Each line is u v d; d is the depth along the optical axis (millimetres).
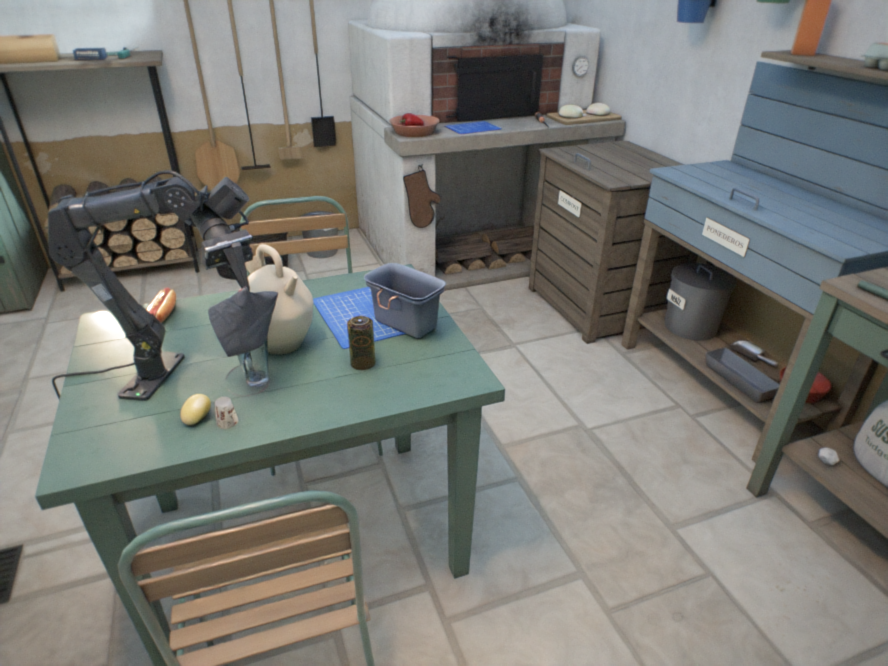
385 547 1973
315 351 1592
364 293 1859
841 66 1975
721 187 2346
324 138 3812
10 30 3056
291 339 1537
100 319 1720
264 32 3451
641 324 3082
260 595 1311
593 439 2427
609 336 3078
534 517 2084
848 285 1722
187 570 1010
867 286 1681
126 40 3245
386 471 2267
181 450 1273
